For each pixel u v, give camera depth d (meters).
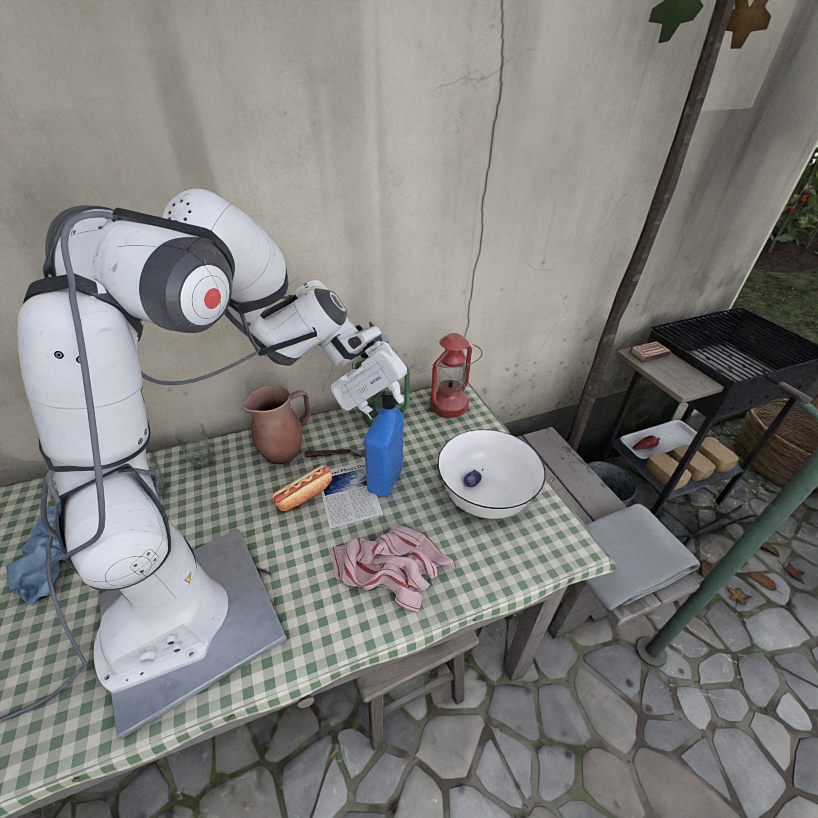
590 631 1.554
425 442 1.204
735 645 1.521
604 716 1.359
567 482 1.489
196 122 0.822
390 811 1.193
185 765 1.262
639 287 1.523
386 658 0.808
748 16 0.977
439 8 0.849
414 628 0.824
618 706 1.380
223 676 0.755
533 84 0.994
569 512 1.028
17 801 0.644
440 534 0.981
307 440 1.207
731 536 1.860
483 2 0.868
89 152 0.794
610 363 1.727
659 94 1.117
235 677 0.759
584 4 0.933
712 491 2.035
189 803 1.203
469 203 1.113
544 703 1.384
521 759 1.277
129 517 0.538
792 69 1.212
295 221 0.990
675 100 1.143
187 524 0.997
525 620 1.209
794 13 1.115
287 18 0.779
